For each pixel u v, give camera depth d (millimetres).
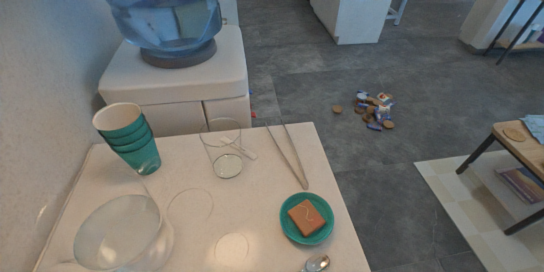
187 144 535
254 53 2608
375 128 1851
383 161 1657
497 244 1292
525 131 1287
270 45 2748
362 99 1988
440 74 2464
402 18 3471
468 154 1732
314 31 3051
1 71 353
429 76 2429
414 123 1937
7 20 371
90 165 487
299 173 494
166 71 550
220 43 653
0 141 340
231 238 400
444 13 3678
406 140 1803
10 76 366
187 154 516
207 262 374
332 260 383
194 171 487
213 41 617
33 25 419
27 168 377
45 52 438
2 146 342
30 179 380
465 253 1259
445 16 3593
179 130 615
